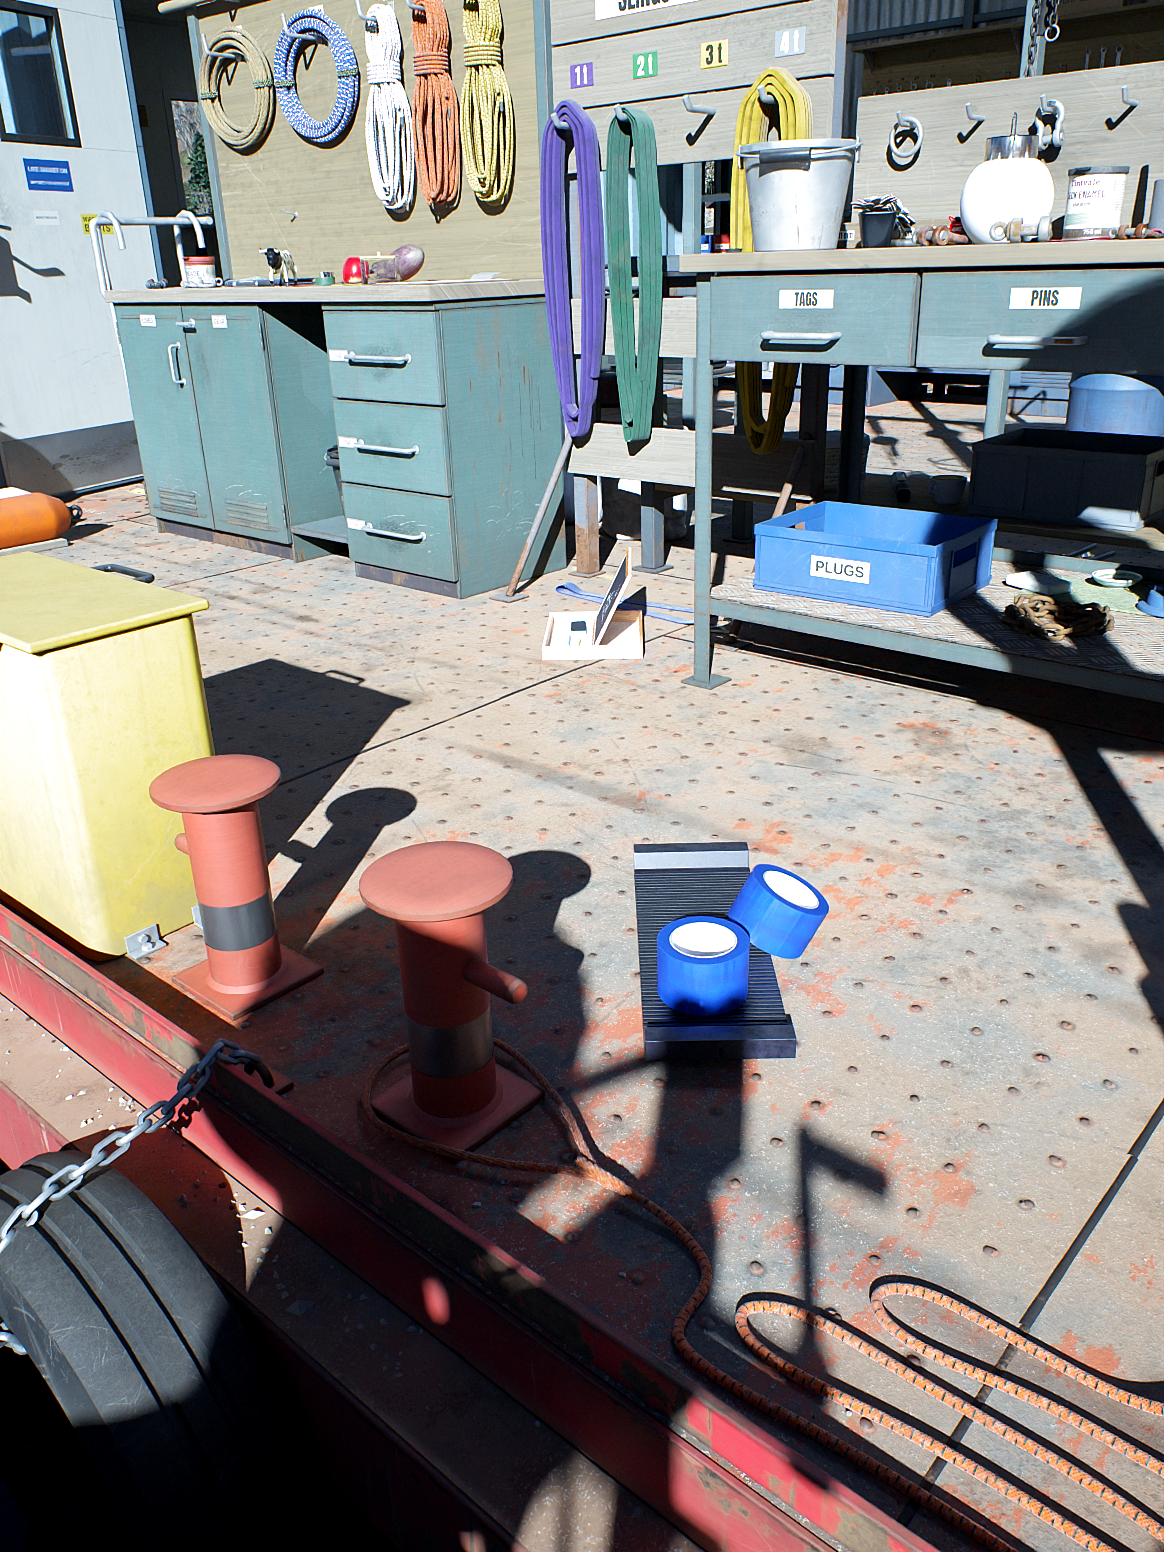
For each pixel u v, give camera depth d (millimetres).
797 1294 1065
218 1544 1091
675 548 3790
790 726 2340
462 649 2869
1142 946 1572
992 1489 893
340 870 1839
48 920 1669
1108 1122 1260
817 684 2560
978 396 7347
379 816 2015
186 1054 1373
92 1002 1526
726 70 2684
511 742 2307
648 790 2080
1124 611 2284
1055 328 1856
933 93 2459
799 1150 1235
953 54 6699
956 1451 910
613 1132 1269
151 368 3917
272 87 3742
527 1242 1131
